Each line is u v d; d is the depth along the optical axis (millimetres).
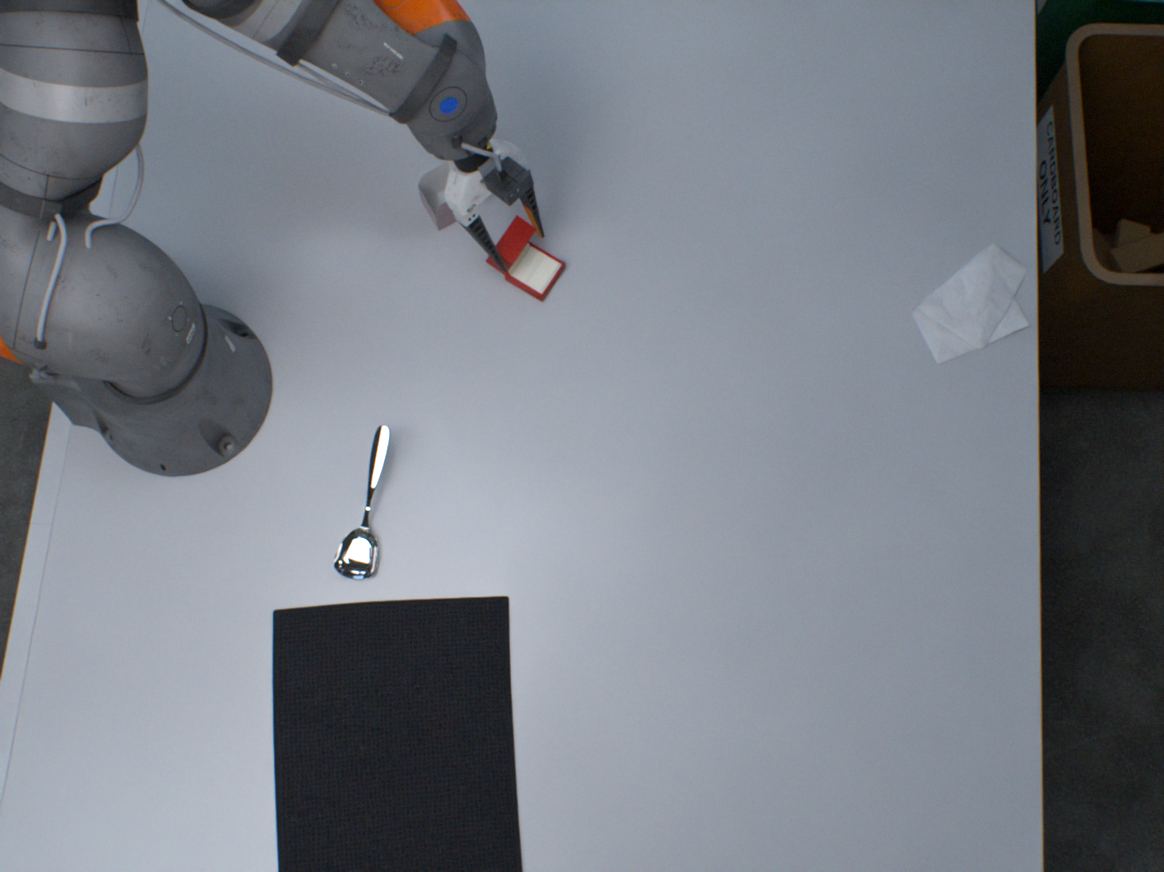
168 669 1520
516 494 1574
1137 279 1779
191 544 1557
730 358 1618
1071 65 1861
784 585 1547
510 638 1531
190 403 1445
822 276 1646
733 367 1615
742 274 1646
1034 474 1583
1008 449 1590
